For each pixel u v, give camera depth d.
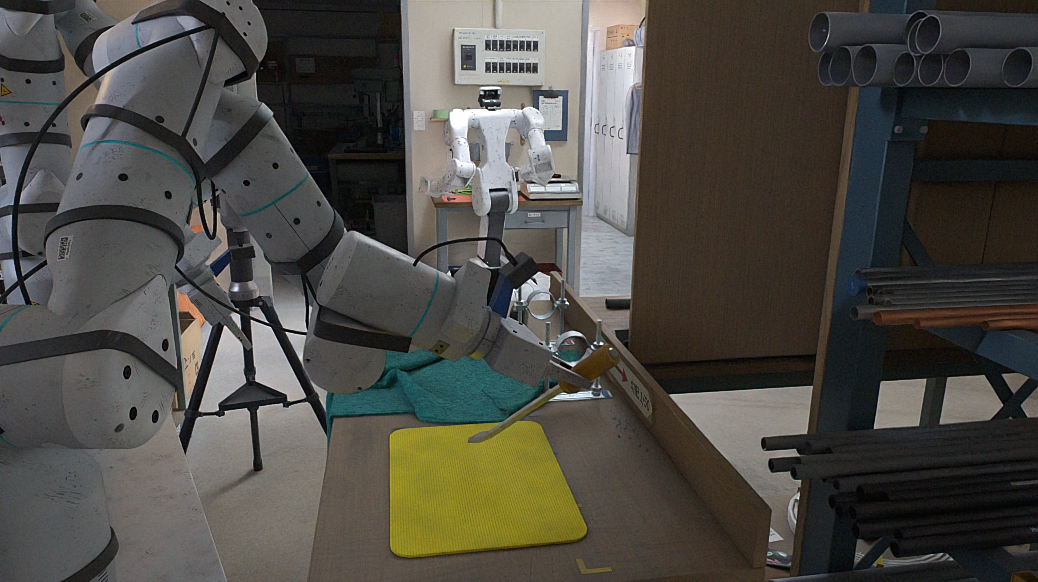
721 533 0.980
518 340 0.915
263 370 3.807
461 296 0.896
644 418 1.291
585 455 1.183
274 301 5.014
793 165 1.442
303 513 2.544
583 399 1.393
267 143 0.889
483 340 0.936
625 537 0.969
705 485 1.042
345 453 1.181
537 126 4.079
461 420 1.290
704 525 0.998
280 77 10.595
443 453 1.175
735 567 0.911
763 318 1.518
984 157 1.510
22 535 0.615
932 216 1.524
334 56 10.647
